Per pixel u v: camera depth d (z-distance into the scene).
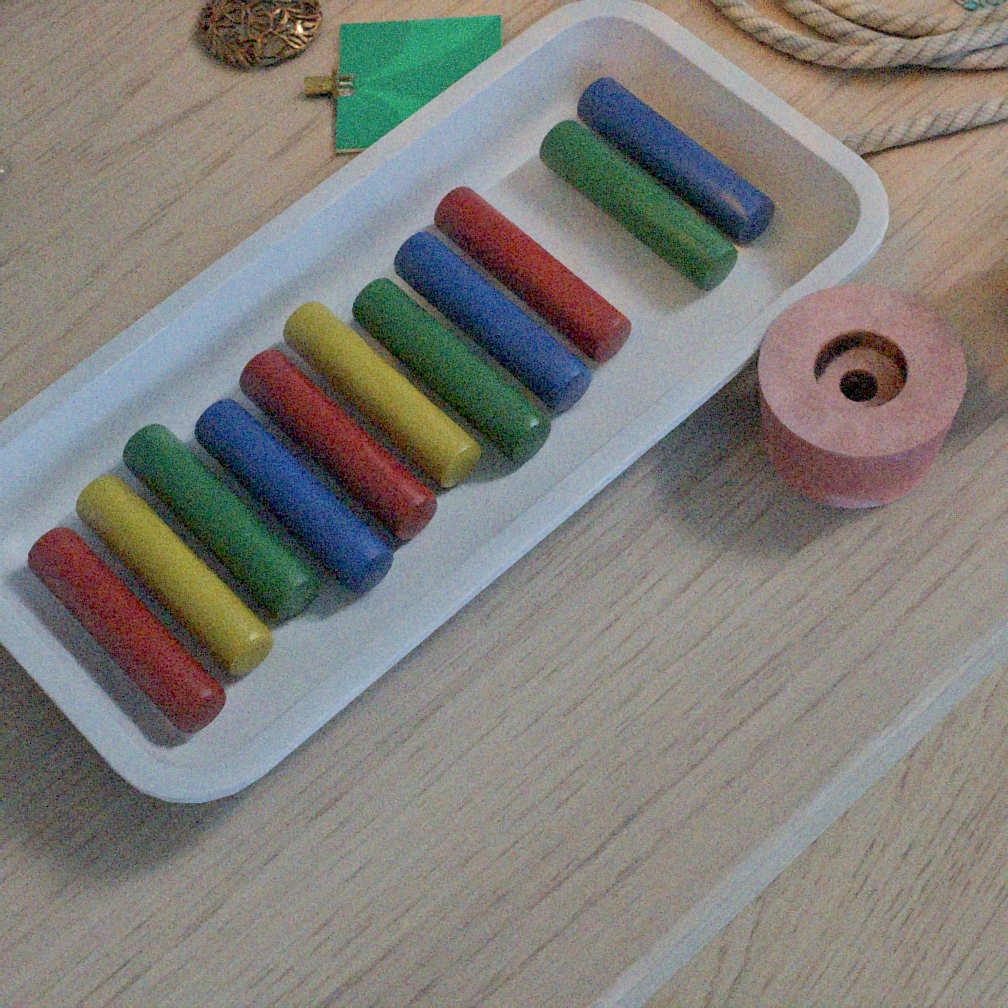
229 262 0.581
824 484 0.551
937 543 0.554
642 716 0.535
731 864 0.513
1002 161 0.616
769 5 0.654
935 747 0.857
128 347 0.569
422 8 0.664
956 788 0.847
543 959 0.505
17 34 0.671
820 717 0.531
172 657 0.532
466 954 0.507
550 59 0.619
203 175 0.636
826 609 0.547
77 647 0.552
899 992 0.806
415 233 0.596
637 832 0.519
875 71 0.637
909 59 0.626
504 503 0.567
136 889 0.522
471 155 0.618
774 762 0.526
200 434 0.570
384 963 0.507
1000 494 0.560
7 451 0.557
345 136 0.637
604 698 0.538
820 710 0.532
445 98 0.605
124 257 0.623
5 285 0.621
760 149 0.603
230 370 0.593
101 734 0.511
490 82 0.608
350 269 0.606
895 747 0.538
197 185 0.634
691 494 0.567
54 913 0.520
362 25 0.659
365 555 0.542
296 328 0.583
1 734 0.546
